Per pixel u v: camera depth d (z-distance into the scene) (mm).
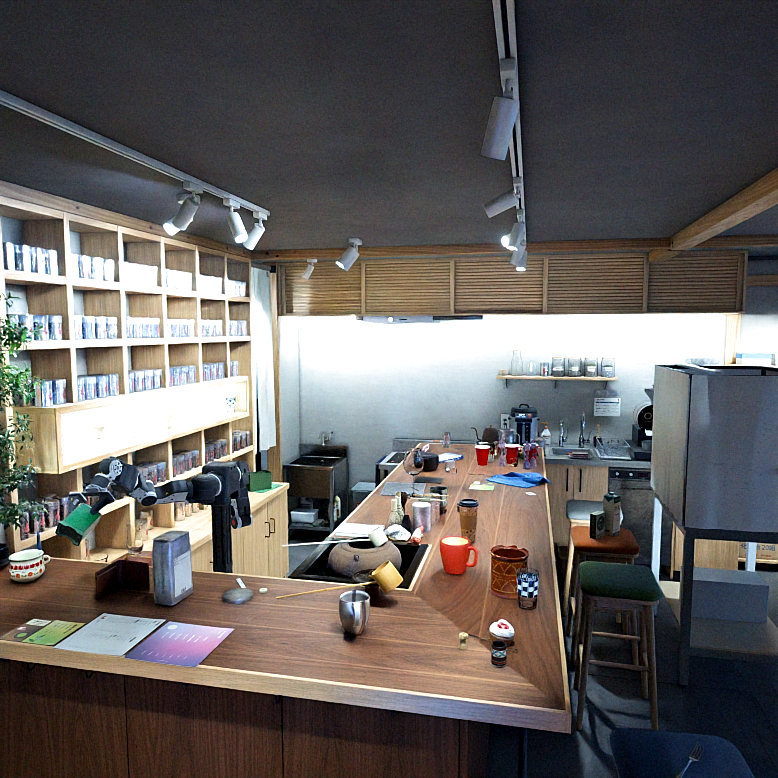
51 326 2586
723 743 1708
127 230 3022
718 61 1287
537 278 4671
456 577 2167
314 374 5567
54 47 1216
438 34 1166
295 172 2186
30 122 1654
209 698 1788
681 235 3486
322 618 1861
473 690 1488
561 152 1946
